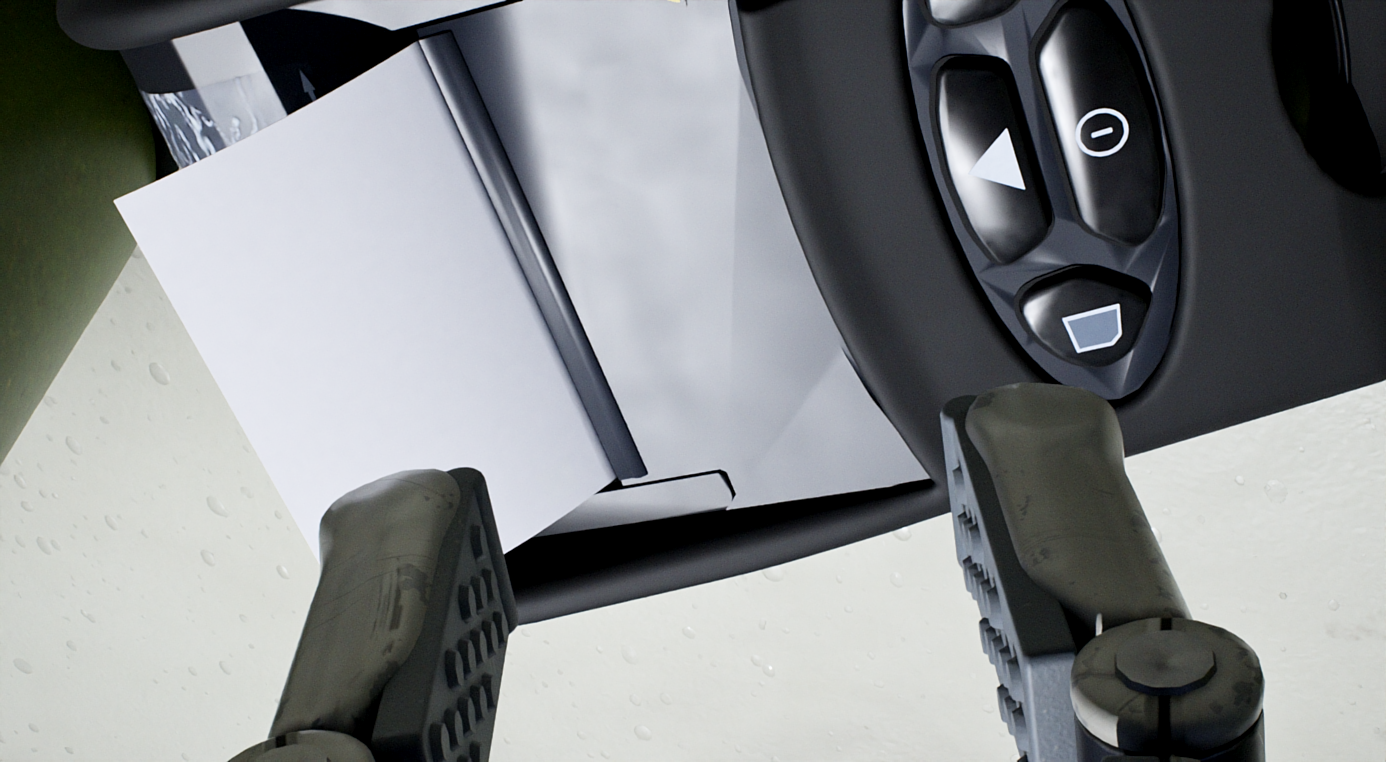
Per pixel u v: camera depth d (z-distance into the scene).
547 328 0.229
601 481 0.239
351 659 0.145
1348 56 0.211
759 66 0.202
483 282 0.223
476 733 0.154
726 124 0.210
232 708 0.387
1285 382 0.222
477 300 0.223
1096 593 0.137
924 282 0.216
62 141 0.275
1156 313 0.219
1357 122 0.213
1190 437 0.228
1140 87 0.204
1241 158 0.208
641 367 0.230
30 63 0.272
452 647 0.150
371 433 0.223
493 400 0.228
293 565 0.353
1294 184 0.209
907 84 0.205
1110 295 0.216
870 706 0.323
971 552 0.154
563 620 0.336
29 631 0.395
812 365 0.225
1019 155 0.208
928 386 0.223
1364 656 0.281
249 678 0.379
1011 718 0.141
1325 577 0.275
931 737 0.322
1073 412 0.158
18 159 0.266
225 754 0.398
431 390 0.224
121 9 0.208
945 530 0.294
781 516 0.237
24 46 0.273
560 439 0.234
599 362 0.230
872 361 0.221
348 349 0.218
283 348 0.215
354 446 0.223
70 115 0.277
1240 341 0.219
